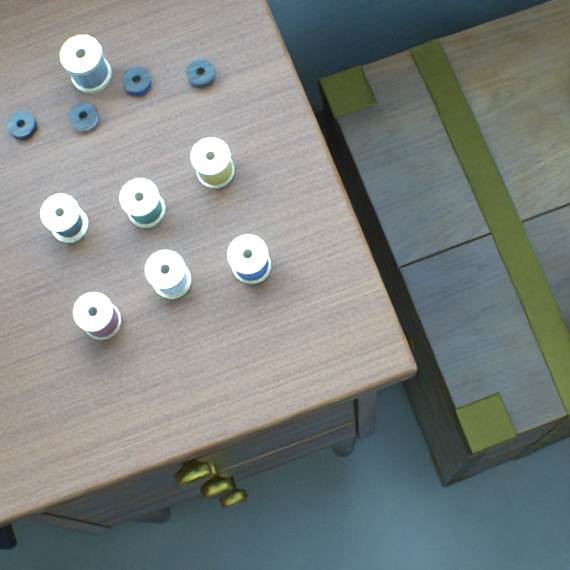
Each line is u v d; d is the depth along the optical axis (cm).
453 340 116.0
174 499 121.5
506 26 123.1
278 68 89.0
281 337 84.4
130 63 89.8
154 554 156.3
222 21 90.2
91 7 91.1
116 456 83.2
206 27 90.1
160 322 85.1
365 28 142.9
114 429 83.6
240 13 90.2
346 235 85.8
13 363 85.1
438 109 121.3
